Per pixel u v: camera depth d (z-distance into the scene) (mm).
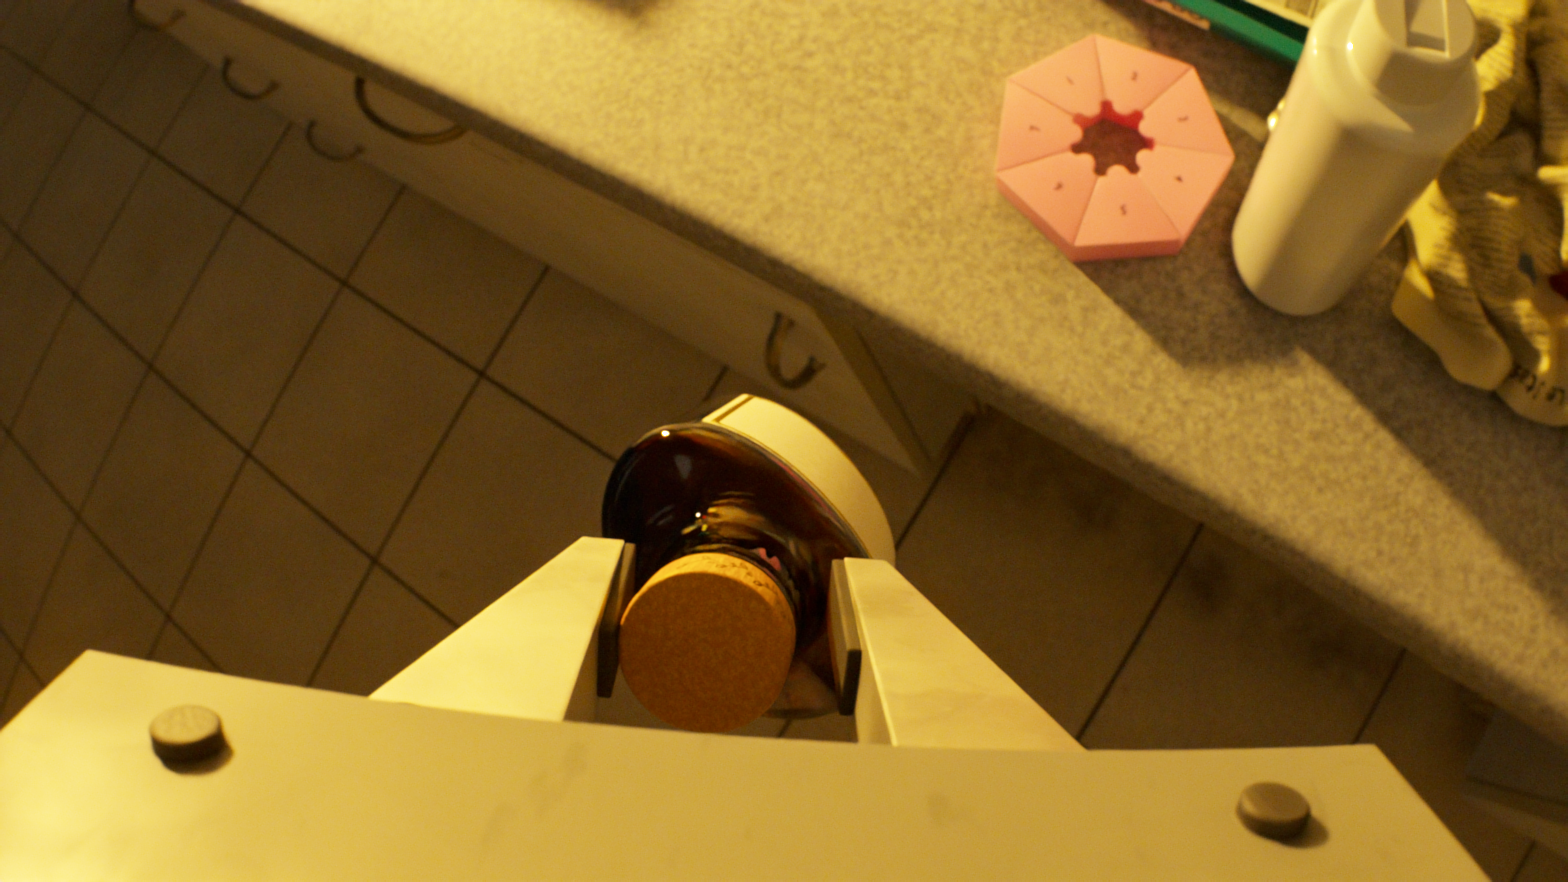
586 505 1386
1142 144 393
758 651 148
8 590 1622
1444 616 336
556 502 1396
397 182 1554
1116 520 1236
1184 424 371
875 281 406
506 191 874
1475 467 342
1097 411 379
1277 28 386
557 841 68
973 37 416
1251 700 1160
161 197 1684
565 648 132
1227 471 364
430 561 1423
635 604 149
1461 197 344
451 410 1457
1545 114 330
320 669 1433
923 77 418
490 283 1480
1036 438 1275
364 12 494
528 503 1405
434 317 1491
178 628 1509
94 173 1751
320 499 1482
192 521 1534
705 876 66
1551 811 750
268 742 73
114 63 1807
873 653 139
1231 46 391
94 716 72
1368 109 232
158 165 1703
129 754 68
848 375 769
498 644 130
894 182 412
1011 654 1235
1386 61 216
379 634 1421
